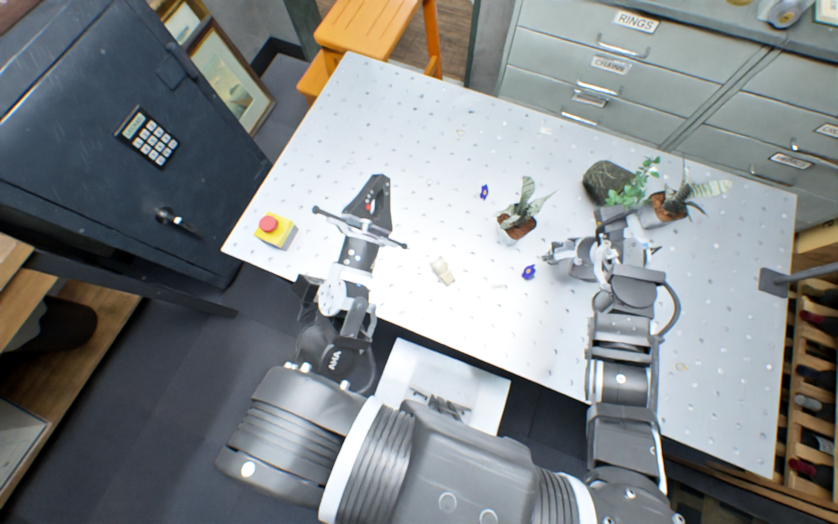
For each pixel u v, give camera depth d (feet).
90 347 4.146
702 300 2.570
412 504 0.762
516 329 2.502
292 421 0.880
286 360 4.758
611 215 1.807
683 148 3.329
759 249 2.697
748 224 2.763
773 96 2.609
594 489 0.949
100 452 4.404
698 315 2.535
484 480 0.777
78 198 2.673
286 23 5.759
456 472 0.782
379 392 3.183
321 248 2.694
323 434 0.901
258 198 2.829
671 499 3.796
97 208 2.828
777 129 2.822
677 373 2.409
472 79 5.348
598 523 0.851
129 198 3.046
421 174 2.901
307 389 0.917
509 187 2.864
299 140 3.005
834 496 3.034
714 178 2.893
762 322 2.520
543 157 2.955
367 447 0.868
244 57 5.819
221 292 5.054
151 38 2.751
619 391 1.403
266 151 5.808
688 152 3.348
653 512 0.903
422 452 0.804
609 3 2.464
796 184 3.217
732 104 2.778
